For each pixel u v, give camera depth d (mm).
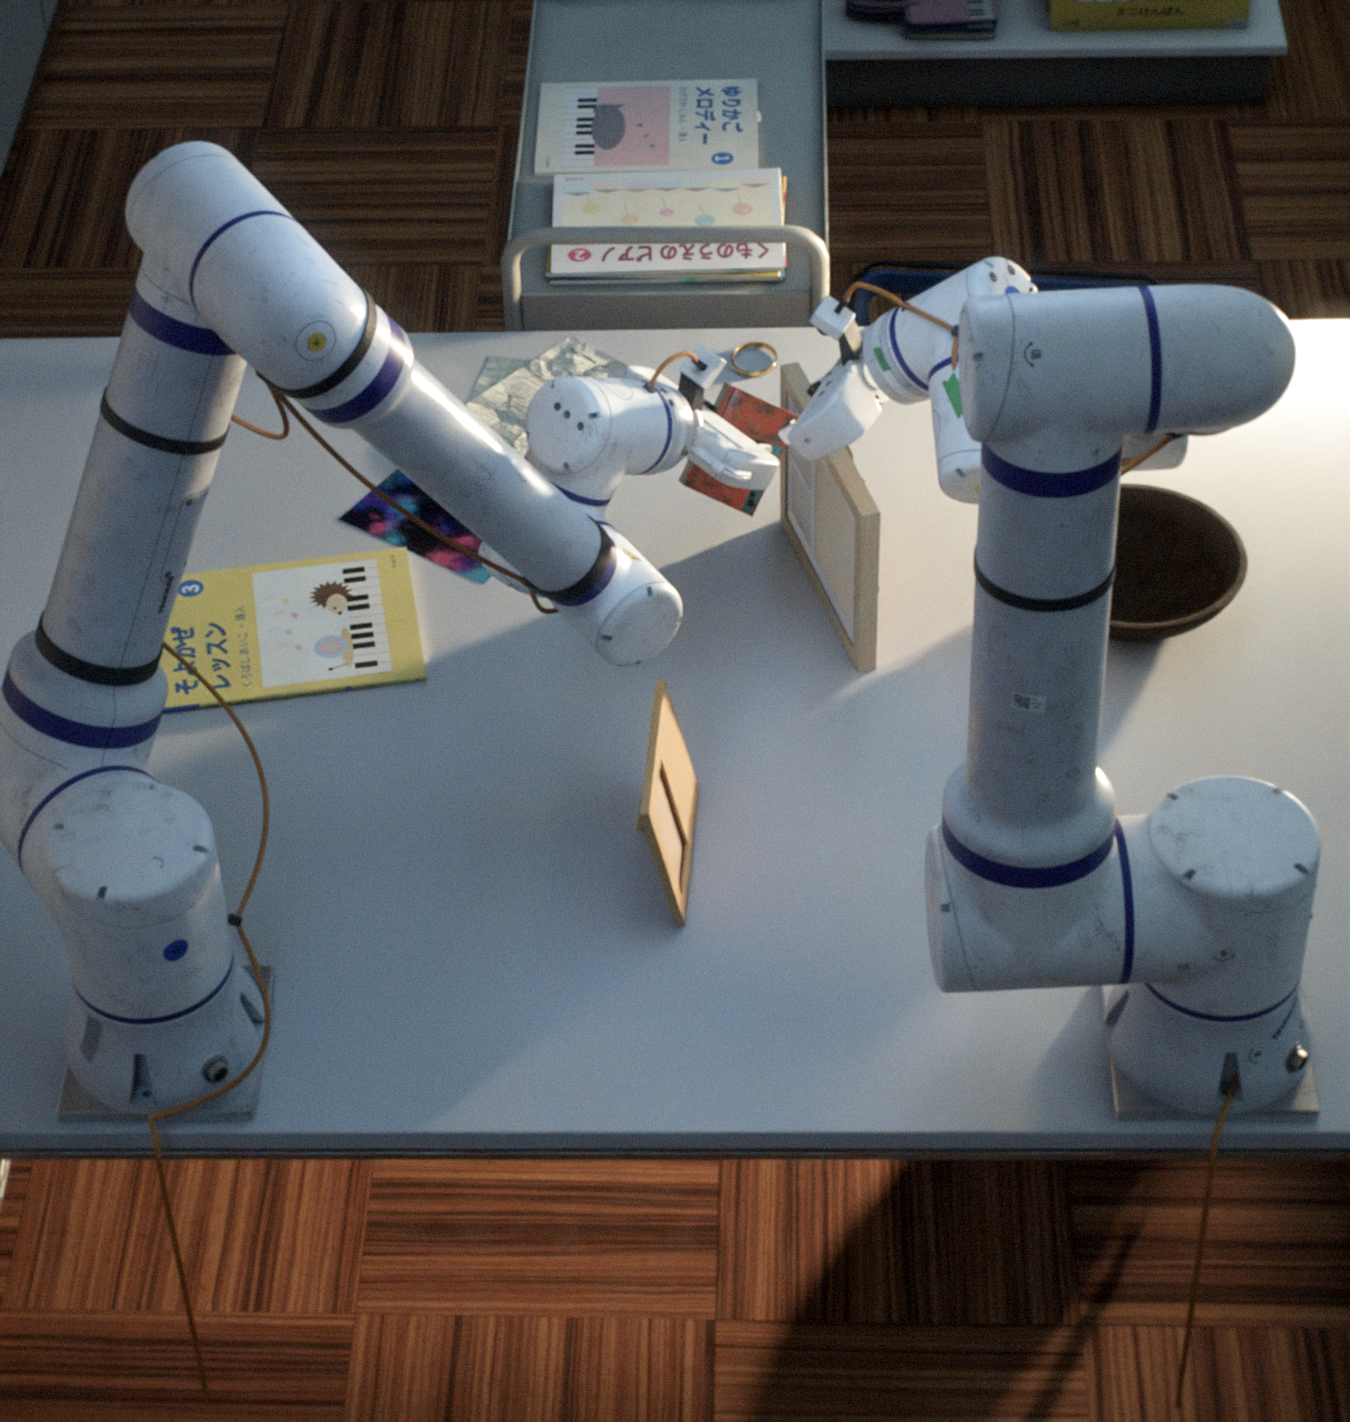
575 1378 3906
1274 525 3714
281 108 6069
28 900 3352
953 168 5820
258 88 6125
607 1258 4038
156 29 6303
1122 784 3409
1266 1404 3836
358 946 3283
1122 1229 4037
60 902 2985
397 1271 4038
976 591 2745
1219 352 2544
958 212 5716
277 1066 3168
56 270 5704
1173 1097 3052
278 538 3775
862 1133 3075
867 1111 3093
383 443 2907
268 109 6068
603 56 4544
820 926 3276
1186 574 3625
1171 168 5790
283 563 3727
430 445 2921
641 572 3178
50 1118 3131
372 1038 3189
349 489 3837
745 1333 3945
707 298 4112
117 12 6357
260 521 3800
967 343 2589
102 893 2952
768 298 4107
